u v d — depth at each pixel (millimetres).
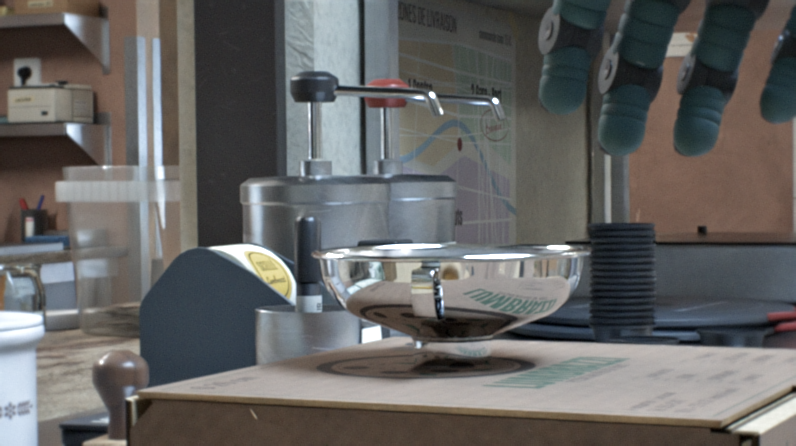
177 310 1333
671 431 687
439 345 881
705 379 818
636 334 1635
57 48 4961
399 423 736
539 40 522
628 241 1628
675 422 695
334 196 1458
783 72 509
